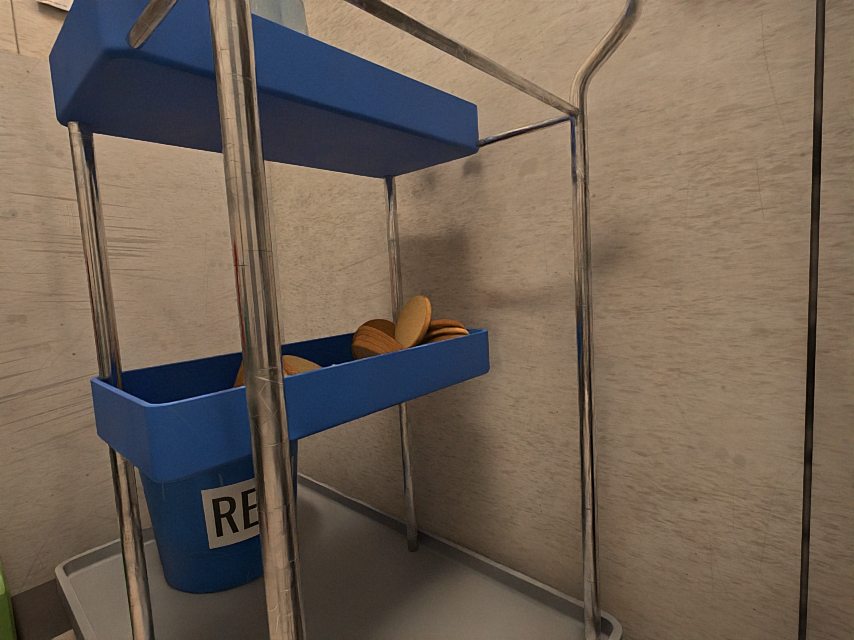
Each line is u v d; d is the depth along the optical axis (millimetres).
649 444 630
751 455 551
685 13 548
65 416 910
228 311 1152
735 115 525
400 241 919
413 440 956
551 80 670
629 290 626
